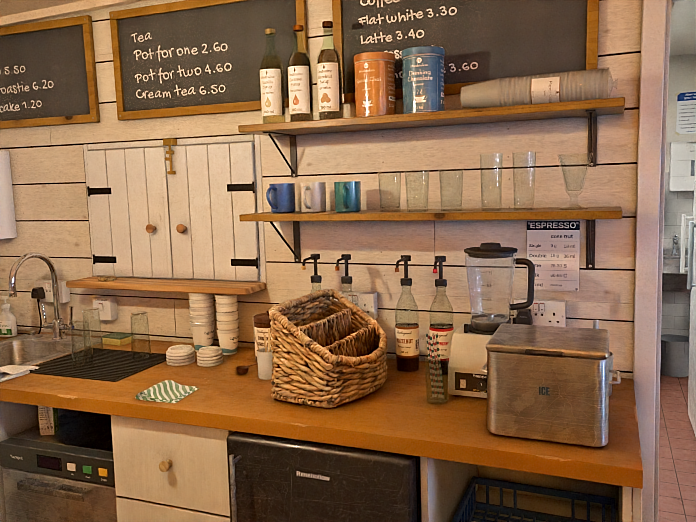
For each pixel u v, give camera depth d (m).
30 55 2.560
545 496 1.992
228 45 2.226
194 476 1.747
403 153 2.048
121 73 2.404
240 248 2.302
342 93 2.080
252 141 2.251
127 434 1.819
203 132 2.318
